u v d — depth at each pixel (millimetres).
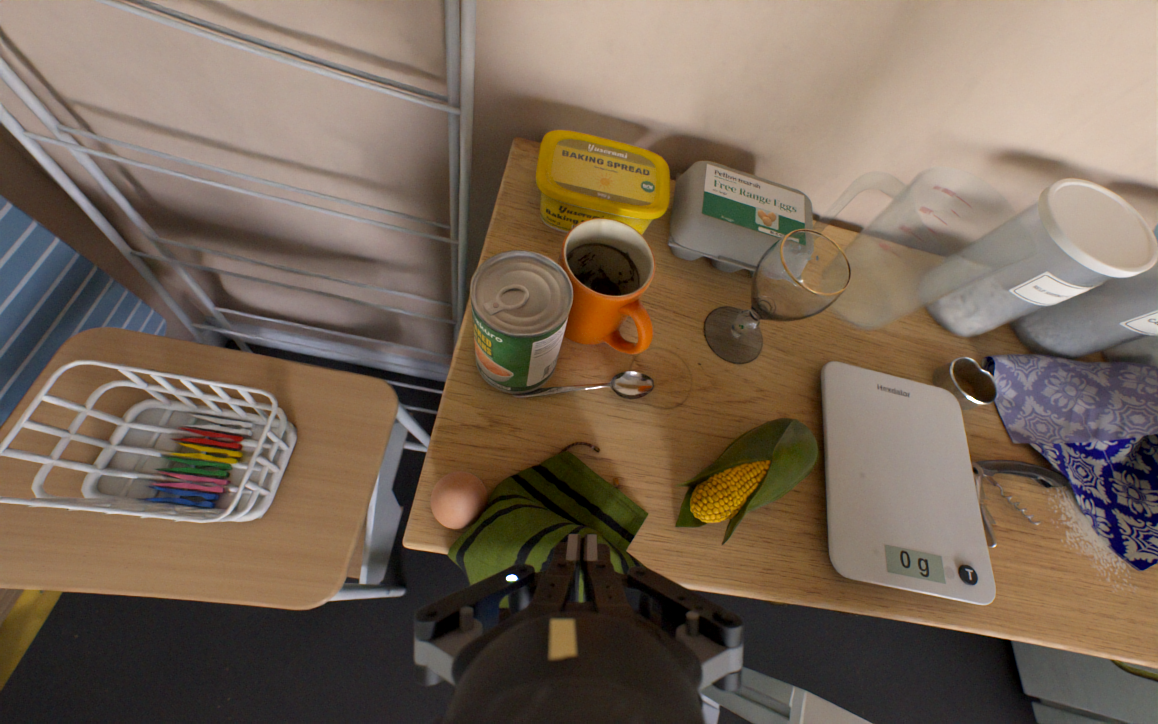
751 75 478
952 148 524
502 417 429
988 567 462
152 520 559
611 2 435
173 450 585
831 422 484
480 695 114
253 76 555
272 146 647
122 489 559
